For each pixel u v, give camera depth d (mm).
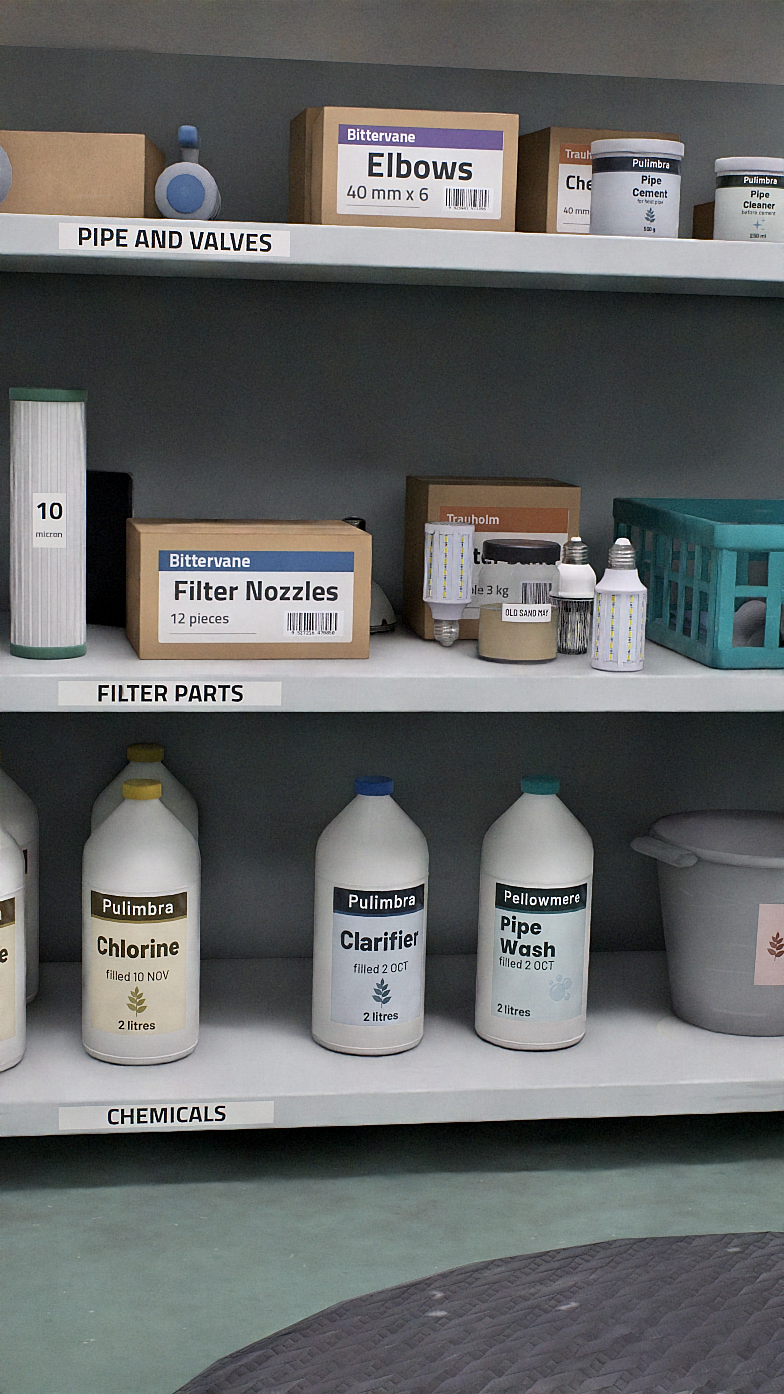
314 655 1942
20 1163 1986
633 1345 400
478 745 2353
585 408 2305
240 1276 1758
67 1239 1821
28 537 1879
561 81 2239
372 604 2122
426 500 2080
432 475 2291
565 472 2314
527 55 2228
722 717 2394
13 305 2188
